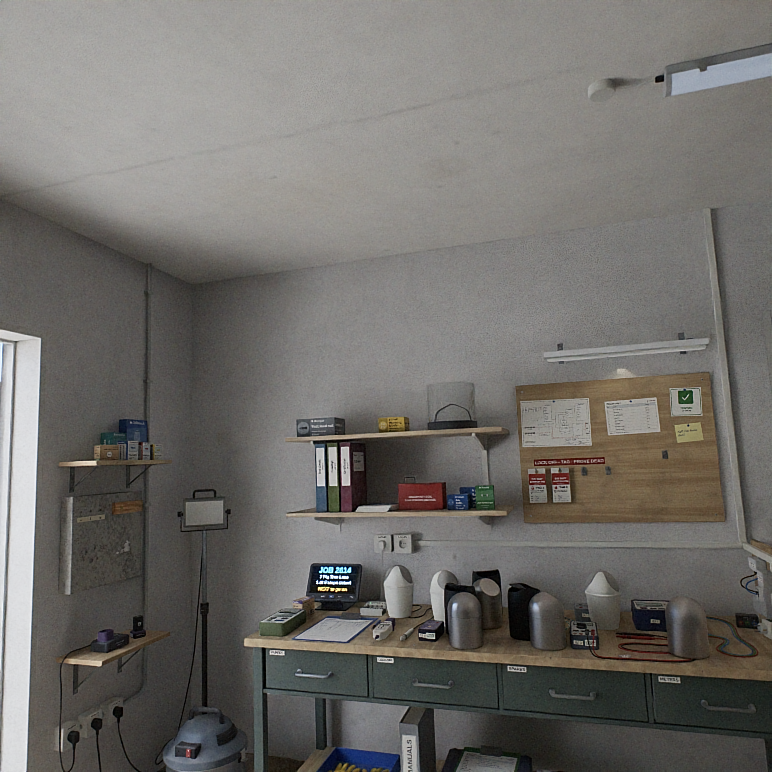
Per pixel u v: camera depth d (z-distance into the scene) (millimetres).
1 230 2240
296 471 3060
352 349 3036
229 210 2426
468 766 2307
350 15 1393
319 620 2518
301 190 2272
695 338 2552
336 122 1828
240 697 3024
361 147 1978
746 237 2533
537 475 2664
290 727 2926
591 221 2677
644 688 1891
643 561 2524
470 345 2850
